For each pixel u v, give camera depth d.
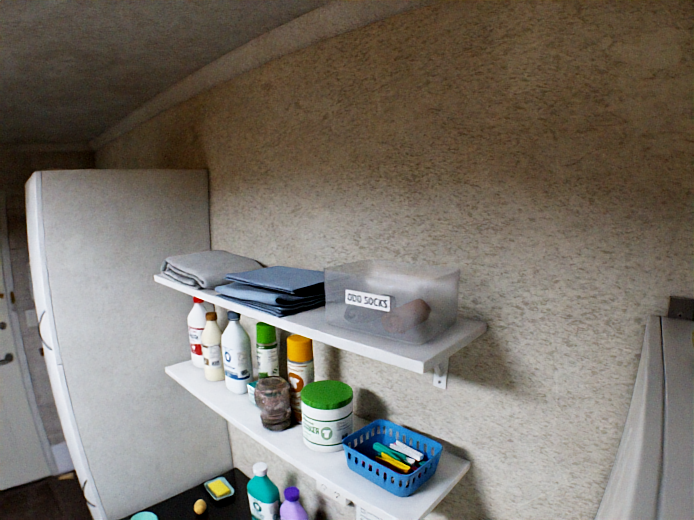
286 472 1.203
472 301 0.713
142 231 1.132
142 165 1.727
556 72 0.556
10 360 2.043
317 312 0.771
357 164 0.858
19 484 2.030
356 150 0.855
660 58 0.442
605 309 0.553
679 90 0.433
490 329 0.694
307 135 0.951
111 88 1.260
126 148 1.884
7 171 1.957
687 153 0.442
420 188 0.760
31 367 2.158
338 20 0.809
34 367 2.175
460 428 0.755
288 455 0.777
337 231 0.920
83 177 0.973
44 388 2.227
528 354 0.648
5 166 1.942
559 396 0.614
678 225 0.465
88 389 1.023
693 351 0.348
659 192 0.479
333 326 0.685
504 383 0.683
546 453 0.633
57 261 0.940
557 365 0.613
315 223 0.966
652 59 0.451
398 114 0.771
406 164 0.774
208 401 0.997
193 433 1.315
